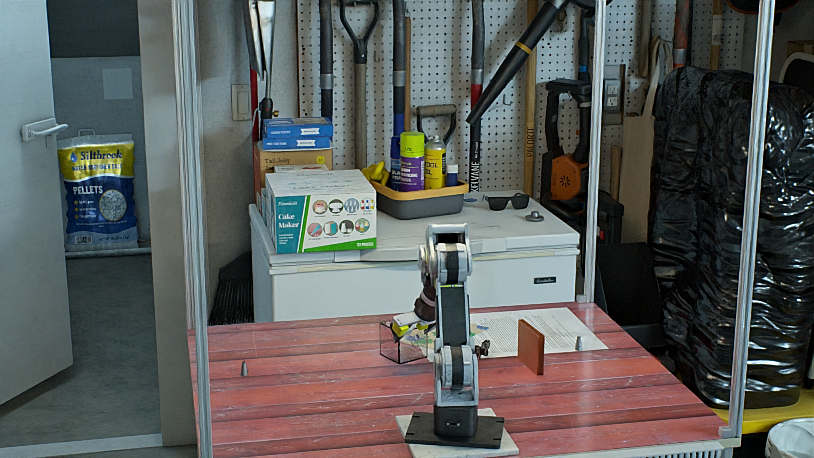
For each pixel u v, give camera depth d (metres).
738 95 3.310
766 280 3.364
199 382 2.106
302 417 2.445
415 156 3.575
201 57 3.793
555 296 3.467
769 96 3.254
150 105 3.792
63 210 6.401
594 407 2.494
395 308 3.368
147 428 4.226
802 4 4.198
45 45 4.326
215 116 3.849
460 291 2.353
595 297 3.719
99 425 4.249
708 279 3.454
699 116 3.481
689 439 2.348
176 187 3.875
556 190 4.010
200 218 2.034
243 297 3.941
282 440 2.342
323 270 3.290
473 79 3.887
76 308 5.447
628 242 4.128
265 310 3.459
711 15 4.107
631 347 2.824
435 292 2.600
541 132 4.078
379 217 3.594
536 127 4.070
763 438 3.462
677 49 3.976
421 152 3.583
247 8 3.625
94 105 6.300
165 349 4.002
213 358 2.755
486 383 2.616
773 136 3.212
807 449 3.420
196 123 1.992
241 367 2.653
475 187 3.995
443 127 4.025
